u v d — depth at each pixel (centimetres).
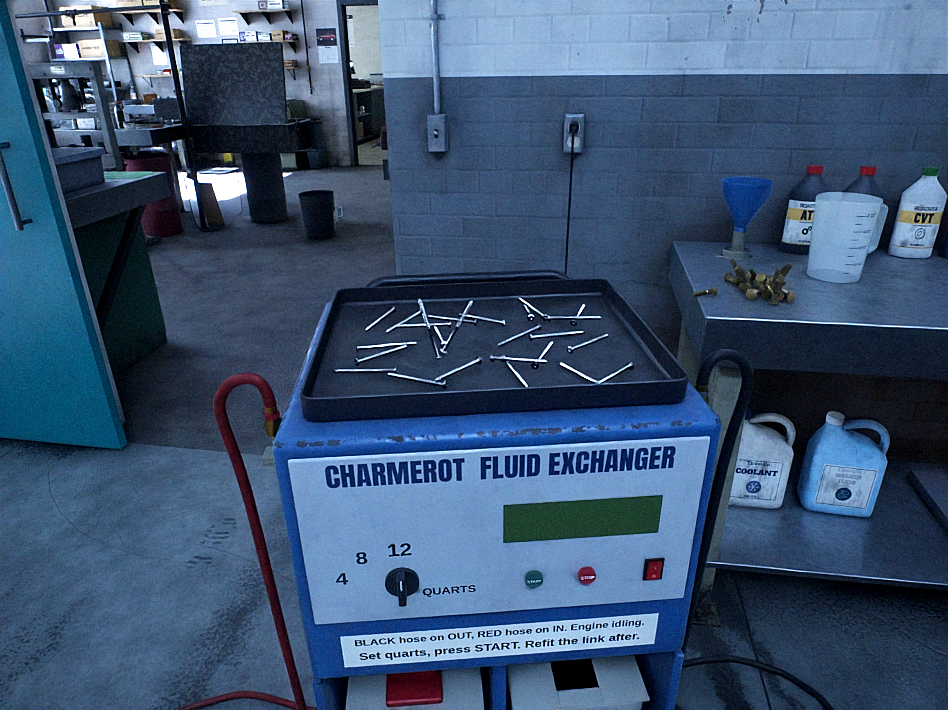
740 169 176.8
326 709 92.0
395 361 91.1
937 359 128.0
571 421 76.2
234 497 224.5
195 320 379.2
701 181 179.8
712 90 169.8
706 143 175.5
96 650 166.1
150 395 294.4
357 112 1103.7
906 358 128.9
